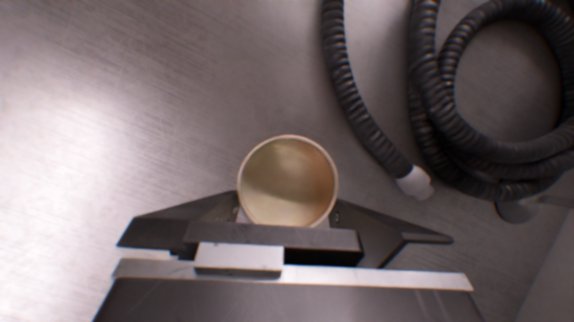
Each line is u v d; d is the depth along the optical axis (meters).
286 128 0.176
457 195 0.205
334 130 0.181
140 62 0.156
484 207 0.211
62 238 0.160
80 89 0.152
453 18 0.186
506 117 0.204
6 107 0.147
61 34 0.147
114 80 0.154
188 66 0.160
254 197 0.163
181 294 0.053
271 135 0.174
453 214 0.207
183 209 0.083
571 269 0.224
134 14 0.152
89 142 0.156
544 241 0.226
